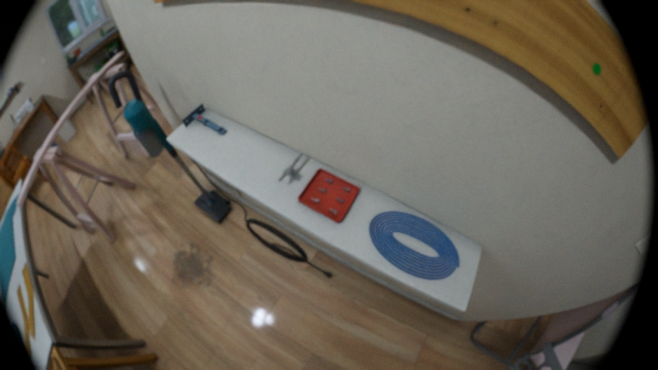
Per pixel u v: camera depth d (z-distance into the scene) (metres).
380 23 0.229
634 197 0.093
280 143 0.584
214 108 0.641
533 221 0.296
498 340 0.920
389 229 0.457
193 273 1.181
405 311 1.089
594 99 0.102
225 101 0.573
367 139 0.407
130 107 0.610
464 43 0.190
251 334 1.022
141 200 1.429
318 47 0.305
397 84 0.287
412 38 0.223
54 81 1.597
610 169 0.128
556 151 0.194
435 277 0.403
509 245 0.379
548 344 0.433
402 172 0.422
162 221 1.349
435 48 0.216
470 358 0.892
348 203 0.490
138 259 1.192
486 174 0.304
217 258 1.240
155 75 0.694
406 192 0.461
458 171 0.337
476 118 0.251
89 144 1.785
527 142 0.220
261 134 0.601
